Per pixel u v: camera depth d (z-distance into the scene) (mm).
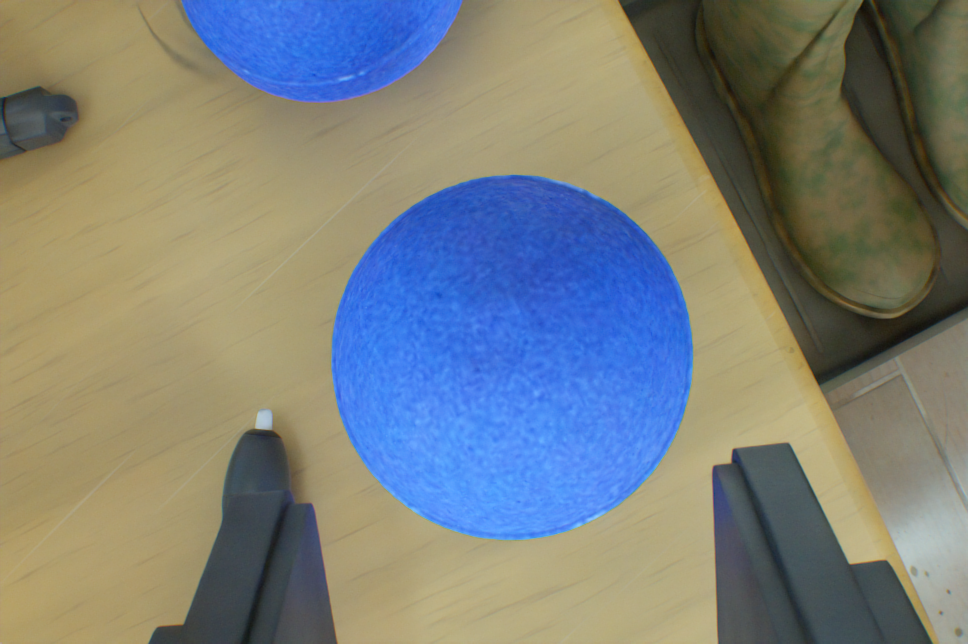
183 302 258
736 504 118
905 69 1071
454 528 192
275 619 107
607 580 244
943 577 1061
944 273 1083
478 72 257
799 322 1093
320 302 255
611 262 182
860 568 118
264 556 114
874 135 1101
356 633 248
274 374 255
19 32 268
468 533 191
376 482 250
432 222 187
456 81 257
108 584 253
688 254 249
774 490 116
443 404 177
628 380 179
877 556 240
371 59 227
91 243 261
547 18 257
